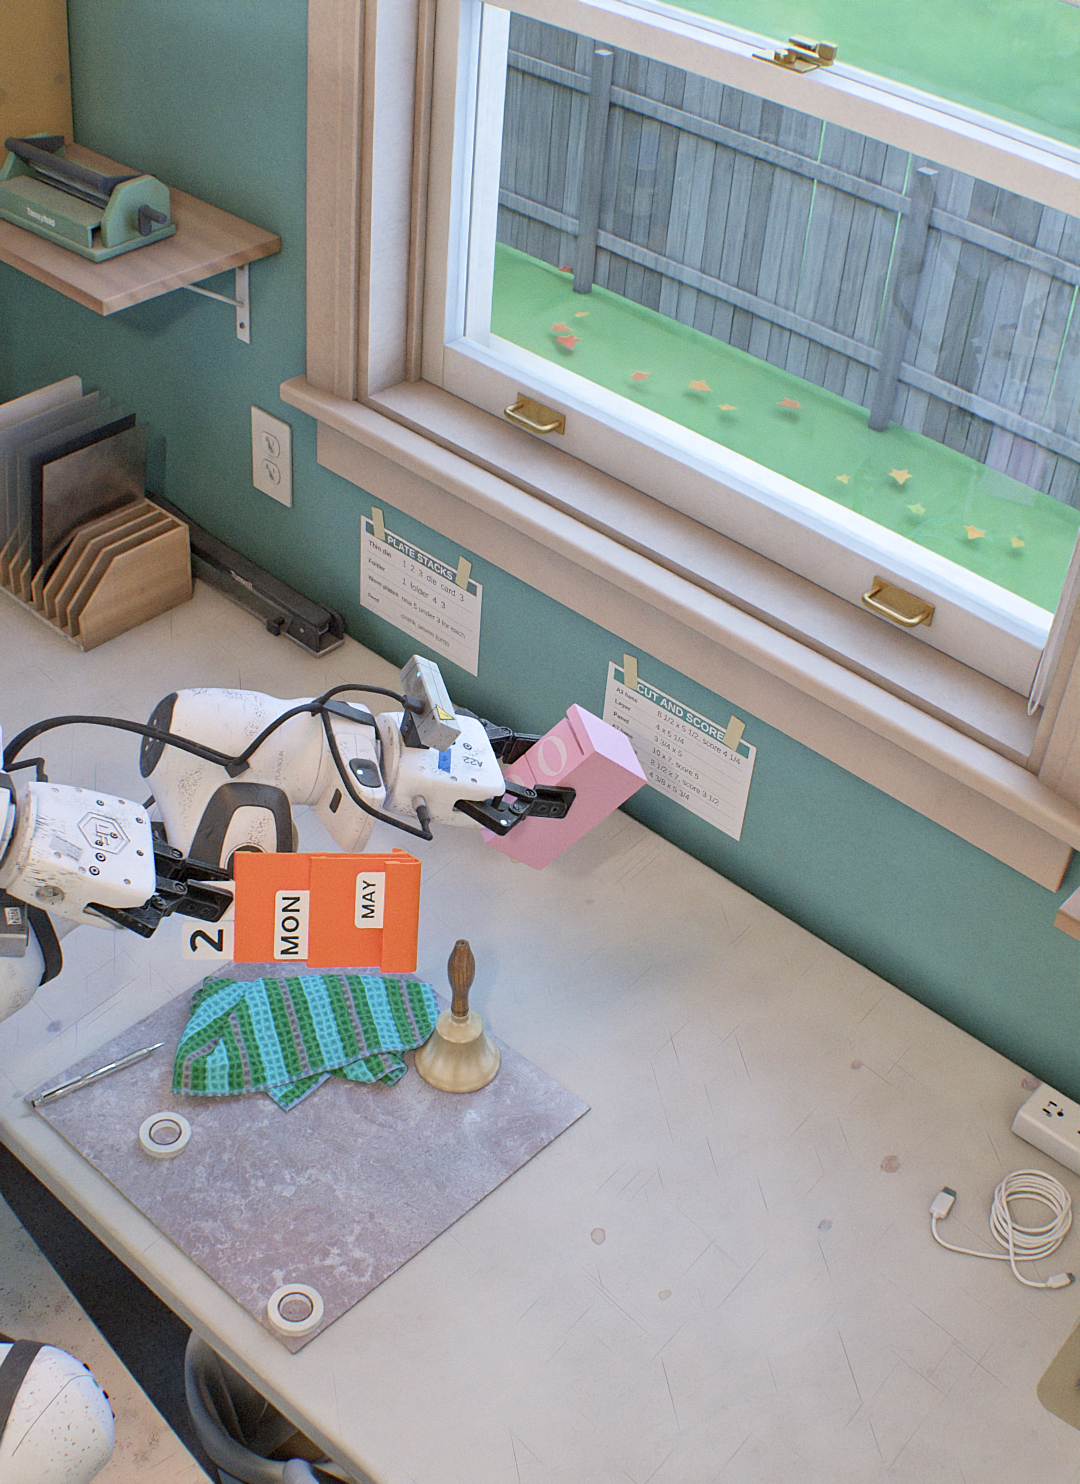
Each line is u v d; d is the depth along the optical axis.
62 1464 1.050
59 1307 1.530
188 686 2.101
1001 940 1.713
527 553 1.911
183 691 1.401
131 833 1.296
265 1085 1.639
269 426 2.144
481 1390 1.425
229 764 1.374
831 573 1.754
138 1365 2.205
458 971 1.597
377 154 1.819
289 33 1.813
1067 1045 1.713
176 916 1.811
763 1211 1.587
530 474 1.895
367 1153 1.599
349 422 1.976
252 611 2.213
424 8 1.749
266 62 1.858
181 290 2.152
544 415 1.925
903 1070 1.729
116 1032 1.686
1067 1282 1.540
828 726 1.724
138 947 1.773
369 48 1.745
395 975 1.770
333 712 1.428
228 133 1.956
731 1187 1.606
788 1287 1.525
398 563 2.098
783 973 1.819
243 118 1.926
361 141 1.815
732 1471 1.383
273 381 2.107
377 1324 1.465
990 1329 1.503
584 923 1.852
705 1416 1.421
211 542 2.256
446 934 1.824
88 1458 1.067
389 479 2.015
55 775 1.961
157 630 2.181
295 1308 1.466
